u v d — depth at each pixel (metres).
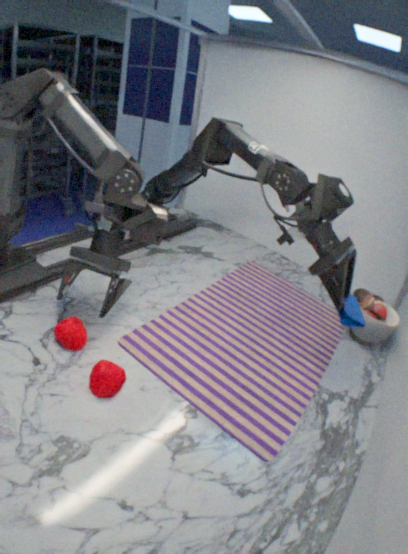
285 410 0.488
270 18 3.098
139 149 1.977
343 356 0.605
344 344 0.640
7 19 2.385
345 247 0.488
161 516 0.345
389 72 0.522
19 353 0.588
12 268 0.748
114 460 0.421
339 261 0.467
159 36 1.556
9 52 2.507
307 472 0.379
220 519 0.335
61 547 0.306
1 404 0.489
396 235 0.680
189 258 0.944
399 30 1.587
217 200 1.175
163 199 1.012
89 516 0.345
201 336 0.655
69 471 0.402
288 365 0.584
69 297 0.745
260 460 0.410
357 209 0.768
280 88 0.832
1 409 0.481
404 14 1.259
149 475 0.400
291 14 0.479
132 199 0.570
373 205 0.720
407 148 0.575
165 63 1.607
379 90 0.580
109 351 0.611
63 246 0.943
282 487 0.364
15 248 0.822
